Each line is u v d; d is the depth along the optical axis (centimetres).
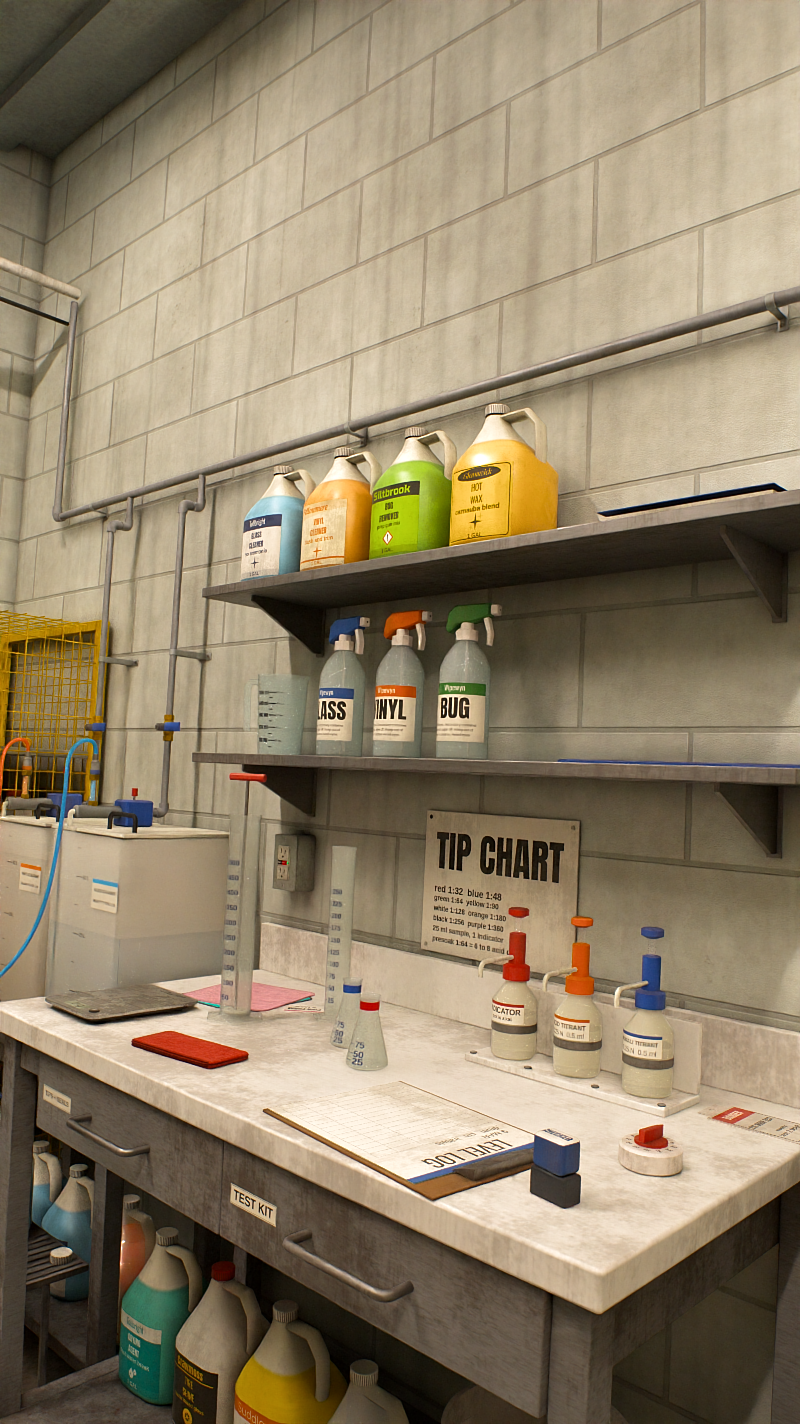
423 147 203.8
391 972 187.7
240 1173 122.8
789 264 146.8
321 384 220.2
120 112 297.9
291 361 228.4
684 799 151.9
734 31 155.9
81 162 313.1
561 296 176.0
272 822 219.4
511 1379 92.8
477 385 181.4
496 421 166.4
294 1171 114.1
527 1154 109.4
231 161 253.0
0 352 315.3
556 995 151.2
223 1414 158.4
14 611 317.5
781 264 147.7
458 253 194.4
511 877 172.8
